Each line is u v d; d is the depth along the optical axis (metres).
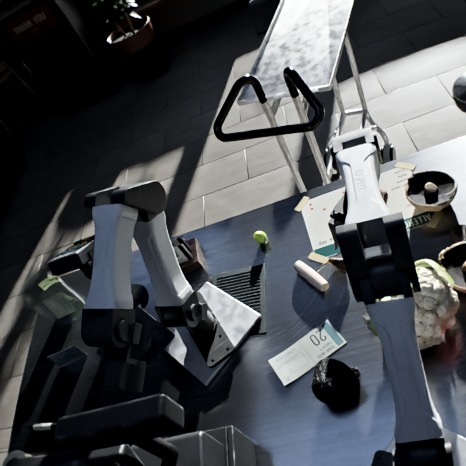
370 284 0.649
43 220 3.481
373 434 0.798
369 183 0.694
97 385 1.113
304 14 1.884
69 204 3.474
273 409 0.900
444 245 0.969
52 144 4.254
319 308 0.997
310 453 0.821
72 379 1.157
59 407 1.118
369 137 0.767
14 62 4.651
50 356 1.163
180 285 0.941
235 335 1.025
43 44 3.943
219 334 1.032
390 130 2.574
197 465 0.690
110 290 0.764
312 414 0.864
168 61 4.253
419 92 2.672
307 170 2.647
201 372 1.002
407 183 1.056
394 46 3.055
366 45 3.194
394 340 0.634
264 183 2.728
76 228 3.235
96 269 0.783
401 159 1.168
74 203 3.454
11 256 3.353
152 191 0.851
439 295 0.755
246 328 1.024
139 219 0.884
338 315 0.969
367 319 0.836
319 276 1.019
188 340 1.069
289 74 1.393
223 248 1.228
